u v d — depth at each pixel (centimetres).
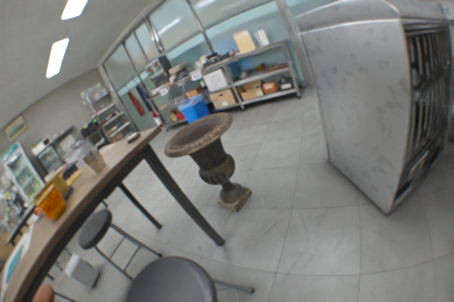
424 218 47.7
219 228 108.7
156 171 68.7
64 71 273.1
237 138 208.0
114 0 173.4
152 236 122.4
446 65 34.2
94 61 367.9
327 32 55.6
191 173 182.8
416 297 23.3
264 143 175.0
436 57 30.4
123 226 146.4
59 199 34.6
